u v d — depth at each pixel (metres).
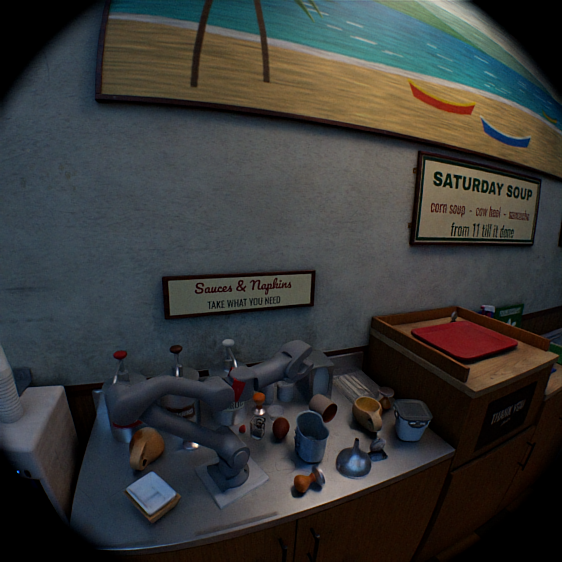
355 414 1.015
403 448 0.912
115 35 0.783
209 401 0.667
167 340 1.065
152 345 1.049
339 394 1.215
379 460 0.864
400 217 1.317
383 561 0.941
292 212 1.129
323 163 1.131
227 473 0.757
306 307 1.243
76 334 0.947
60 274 0.892
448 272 1.506
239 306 1.119
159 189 0.949
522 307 1.823
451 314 1.555
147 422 0.595
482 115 1.361
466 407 0.900
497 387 0.913
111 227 0.921
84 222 0.888
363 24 1.048
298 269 1.191
